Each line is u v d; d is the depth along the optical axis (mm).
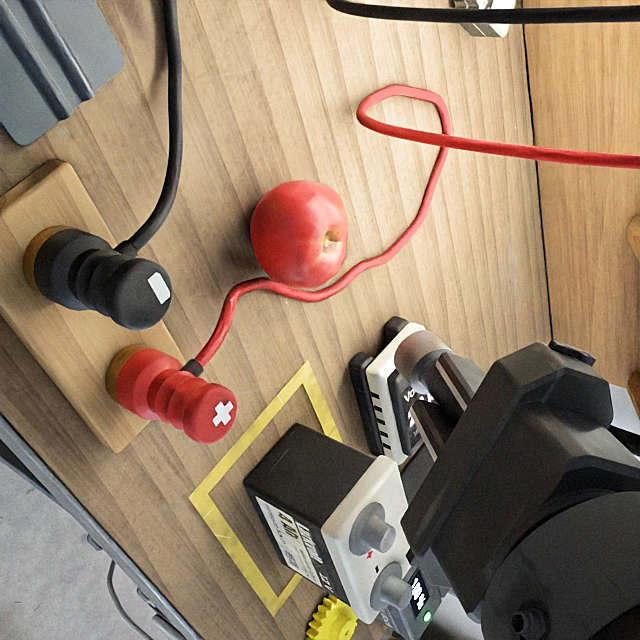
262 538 557
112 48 348
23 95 322
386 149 547
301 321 523
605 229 754
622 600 220
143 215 394
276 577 586
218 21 399
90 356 373
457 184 641
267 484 509
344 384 587
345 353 577
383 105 530
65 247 318
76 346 365
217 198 432
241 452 507
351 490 486
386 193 562
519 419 296
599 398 309
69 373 366
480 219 691
